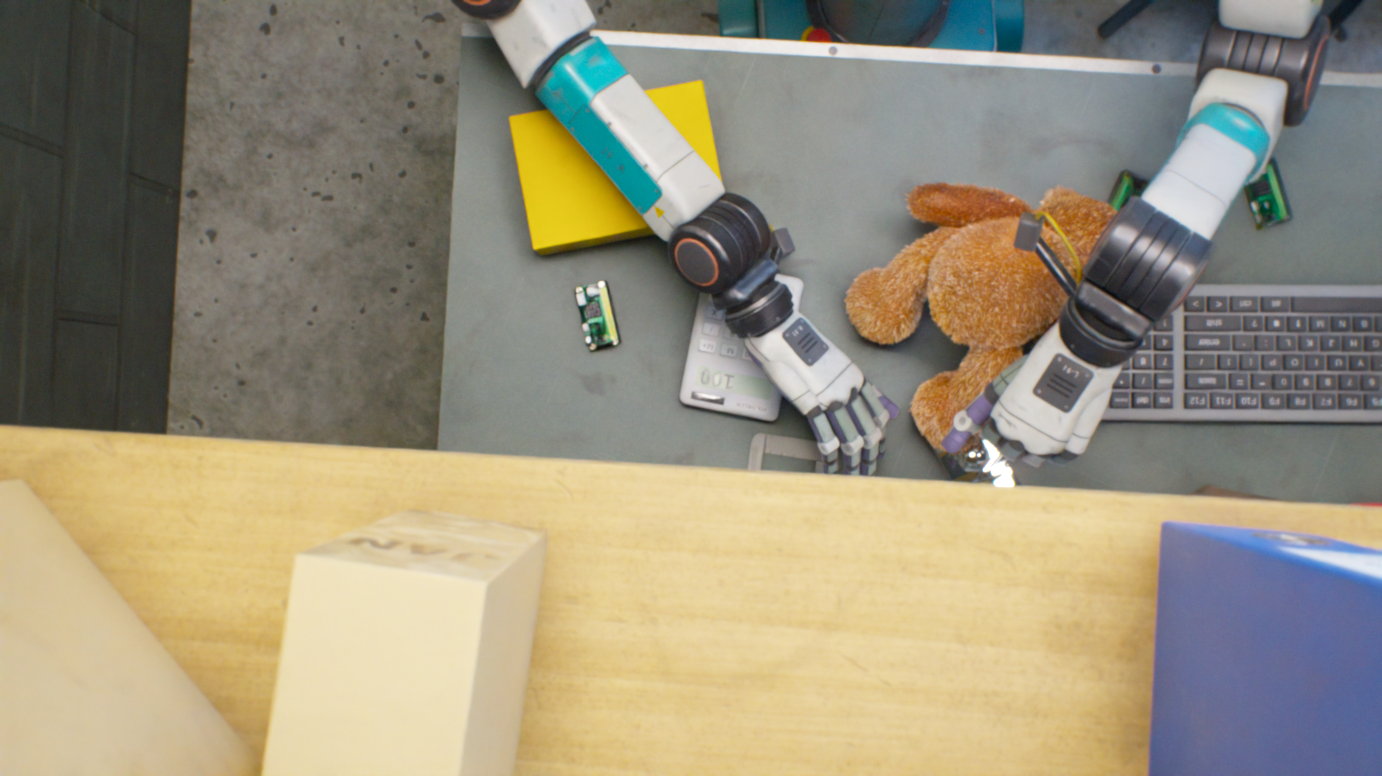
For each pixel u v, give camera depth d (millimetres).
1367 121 1455
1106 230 1064
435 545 594
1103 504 714
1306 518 714
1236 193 1133
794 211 1461
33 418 1768
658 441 1462
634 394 1462
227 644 718
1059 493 715
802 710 716
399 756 517
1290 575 554
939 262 1314
